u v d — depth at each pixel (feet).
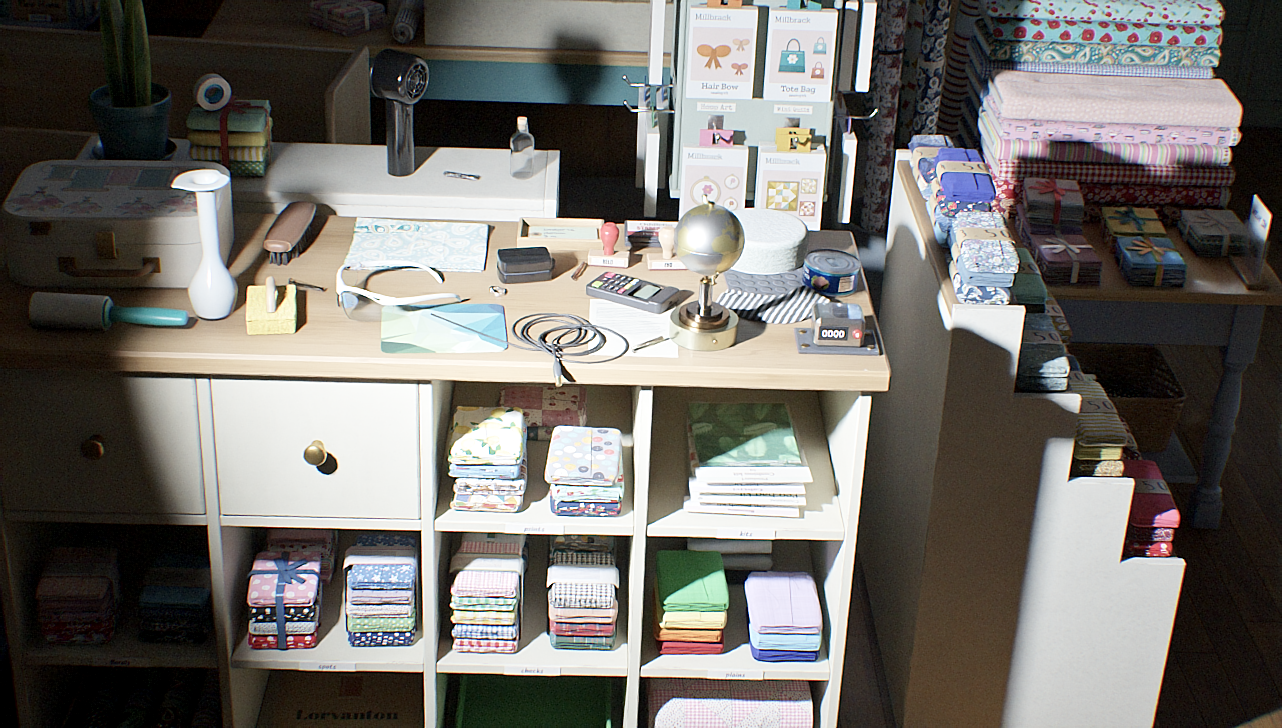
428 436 8.924
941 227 10.178
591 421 10.072
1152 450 13.199
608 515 9.215
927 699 10.598
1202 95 12.877
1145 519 10.225
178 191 9.290
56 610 9.410
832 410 9.820
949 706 10.624
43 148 12.318
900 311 11.119
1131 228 12.600
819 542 10.200
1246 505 13.413
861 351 8.858
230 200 9.549
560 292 9.325
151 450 8.923
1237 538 13.022
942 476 9.936
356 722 10.357
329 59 12.313
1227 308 12.346
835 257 9.521
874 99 13.335
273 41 13.519
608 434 9.433
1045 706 10.640
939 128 14.548
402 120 10.228
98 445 8.788
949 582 10.242
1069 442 9.860
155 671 10.491
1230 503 13.428
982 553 10.162
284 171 10.375
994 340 9.578
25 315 8.862
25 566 9.463
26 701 9.568
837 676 9.617
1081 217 12.469
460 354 8.702
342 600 9.977
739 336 8.985
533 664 9.558
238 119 10.117
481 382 10.403
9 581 9.238
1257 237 12.238
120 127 10.111
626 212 15.089
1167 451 13.247
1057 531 10.110
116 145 10.182
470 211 10.200
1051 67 13.329
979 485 9.967
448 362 8.646
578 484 9.116
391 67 10.059
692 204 11.499
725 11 10.953
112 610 9.587
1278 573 12.657
